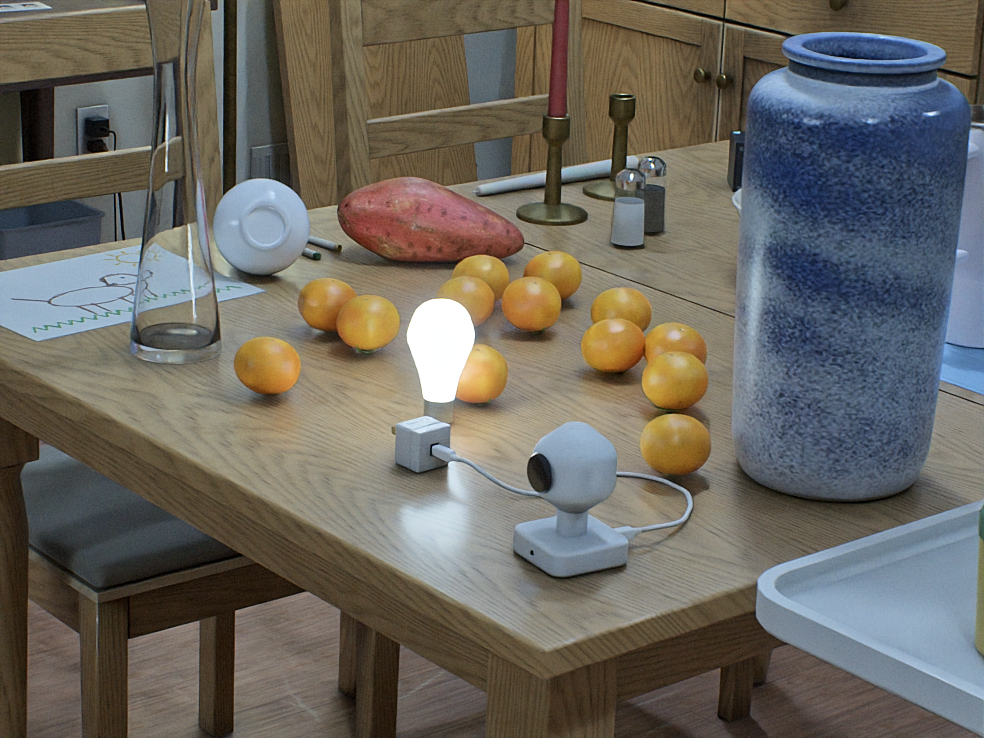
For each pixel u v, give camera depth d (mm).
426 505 1984
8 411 2452
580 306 2524
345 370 2300
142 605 2648
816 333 1964
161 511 2735
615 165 2956
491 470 2065
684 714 3346
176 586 2670
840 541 1945
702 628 1946
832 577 1840
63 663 3424
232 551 2682
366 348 2333
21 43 2841
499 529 1942
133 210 4998
